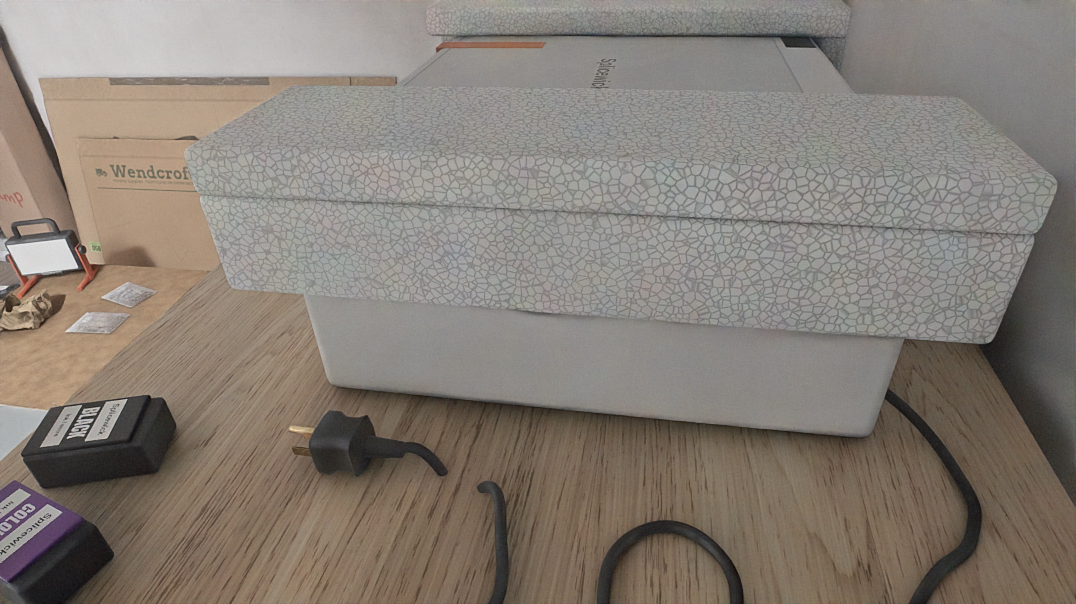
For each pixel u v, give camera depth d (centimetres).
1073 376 37.8
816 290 28.3
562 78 47.2
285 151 29.6
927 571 29.5
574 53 53.5
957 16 56.4
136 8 159.0
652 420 38.5
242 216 31.8
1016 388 43.8
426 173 28.7
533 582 30.0
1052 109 41.5
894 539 31.0
